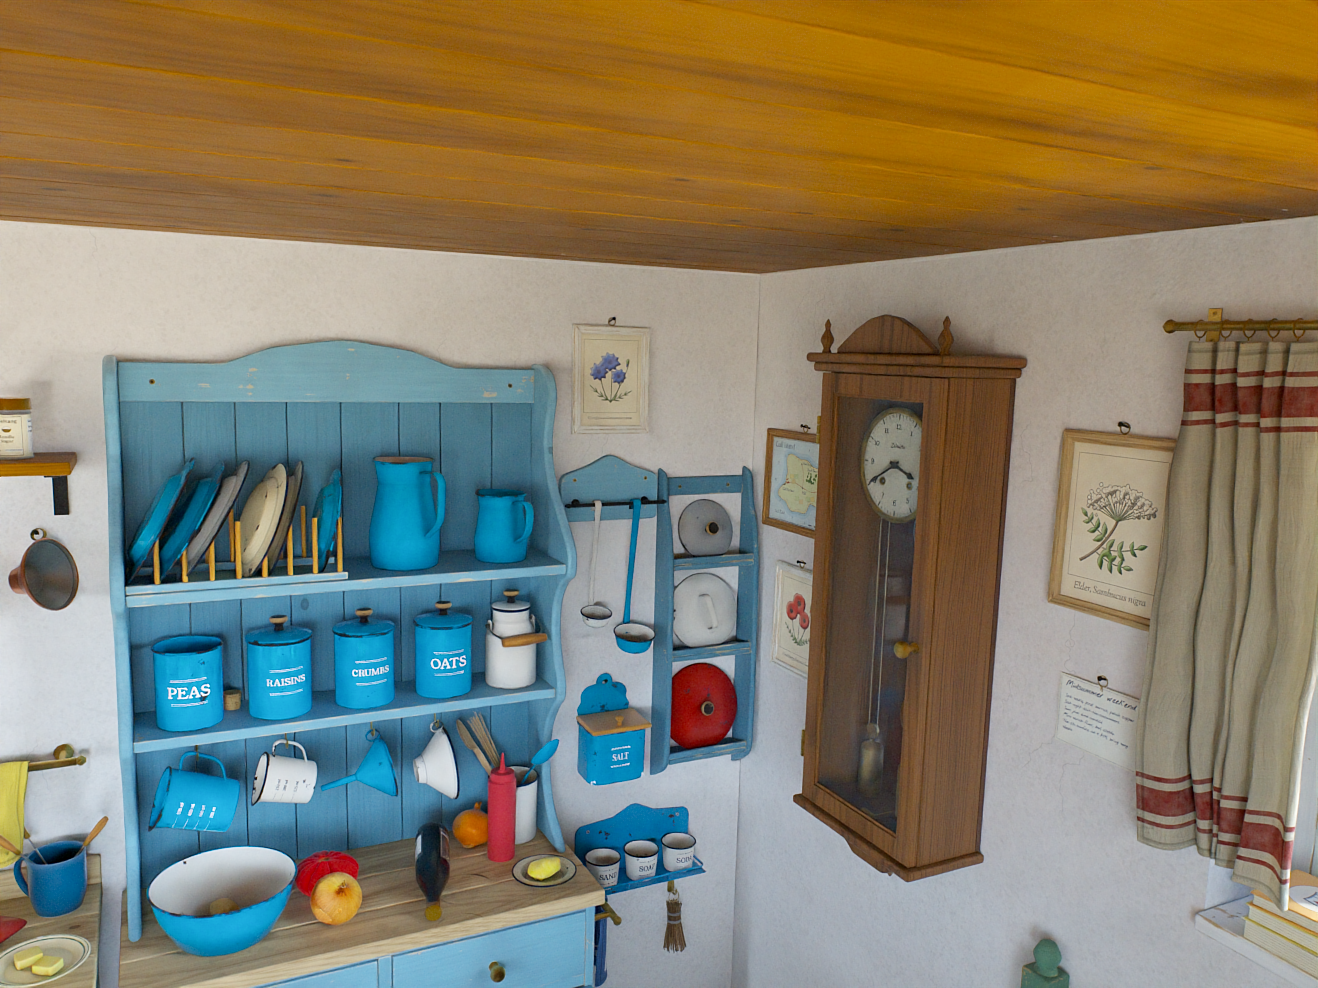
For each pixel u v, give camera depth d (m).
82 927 1.646
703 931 2.405
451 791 1.851
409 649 1.959
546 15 0.544
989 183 1.019
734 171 0.992
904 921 1.877
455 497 1.958
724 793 2.378
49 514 1.683
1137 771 1.345
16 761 1.668
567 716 2.164
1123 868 1.443
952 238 1.487
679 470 2.204
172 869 1.701
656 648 2.212
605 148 0.897
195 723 1.677
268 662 1.721
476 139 0.874
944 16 0.527
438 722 1.859
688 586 2.232
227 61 0.653
